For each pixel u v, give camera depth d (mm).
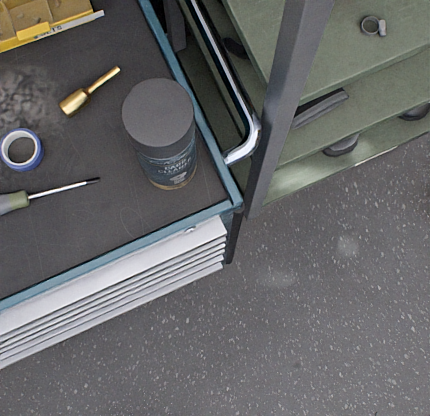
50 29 952
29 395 1722
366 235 1779
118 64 978
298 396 1721
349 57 957
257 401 1720
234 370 1730
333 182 1799
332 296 1757
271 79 897
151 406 1718
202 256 1098
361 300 1755
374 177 1801
